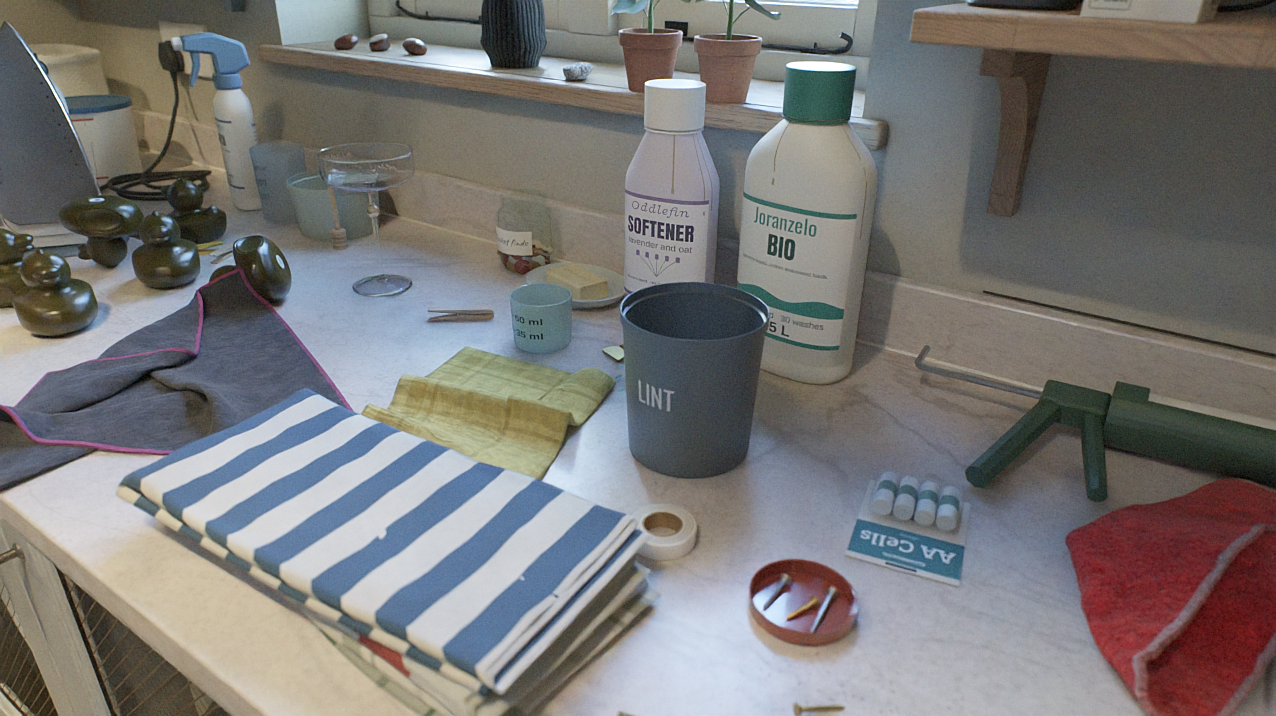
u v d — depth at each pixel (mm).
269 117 1406
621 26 1176
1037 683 479
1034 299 797
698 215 837
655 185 837
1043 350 785
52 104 1059
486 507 551
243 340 865
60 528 590
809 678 479
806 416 747
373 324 912
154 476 569
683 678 478
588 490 641
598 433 716
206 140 1501
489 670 427
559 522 534
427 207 1219
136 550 570
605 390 768
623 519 536
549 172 1091
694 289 699
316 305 956
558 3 1225
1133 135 703
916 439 715
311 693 464
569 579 488
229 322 905
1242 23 510
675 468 652
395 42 1373
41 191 1077
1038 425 684
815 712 458
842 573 560
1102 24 521
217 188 1396
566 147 1060
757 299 666
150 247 981
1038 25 541
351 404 754
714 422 632
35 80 1048
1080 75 710
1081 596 529
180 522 541
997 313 798
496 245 1156
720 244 950
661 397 626
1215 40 492
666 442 643
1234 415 654
